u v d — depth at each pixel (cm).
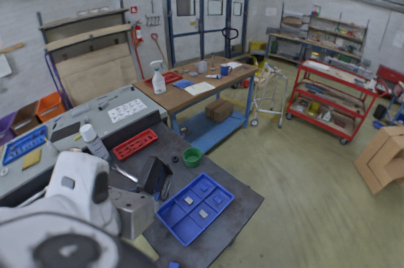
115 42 228.7
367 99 320.7
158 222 43.8
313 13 384.1
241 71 160.6
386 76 301.3
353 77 178.9
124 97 112.9
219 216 47.0
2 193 35.8
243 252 98.7
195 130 189.3
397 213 101.7
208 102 276.2
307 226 112.2
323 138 206.2
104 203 12.4
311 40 414.5
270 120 238.9
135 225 15.8
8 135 105.9
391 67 311.2
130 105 103.6
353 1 309.3
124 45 240.1
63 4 142.2
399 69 295.8
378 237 89.0
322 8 378.4
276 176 158.3
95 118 90.0
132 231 15.1
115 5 187.7
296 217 120.3
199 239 40.5
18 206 31.8
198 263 34.6
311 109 231.3
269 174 160.6
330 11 367.3
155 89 113.9
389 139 119.2
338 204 125.3
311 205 128.4
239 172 163.0
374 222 101.8
